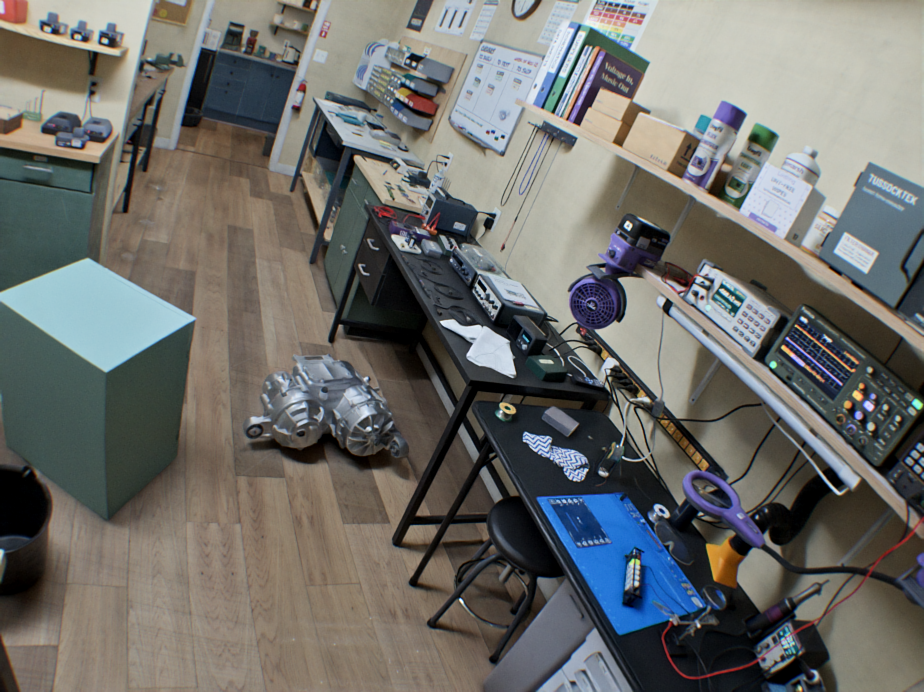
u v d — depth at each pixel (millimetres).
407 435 2573
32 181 1703
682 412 1637
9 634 1088
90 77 1871
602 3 2154
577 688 1199
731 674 1038
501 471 2421
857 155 1188
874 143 1144
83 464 1433
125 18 1800
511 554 1491
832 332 880
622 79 1446
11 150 1605
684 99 1735
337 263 3337
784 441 1325
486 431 1511
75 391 1311
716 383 1542
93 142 1843
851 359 845
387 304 2488
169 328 1512
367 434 2154
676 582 1251
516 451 1479
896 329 676
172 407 1696
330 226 3888
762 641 1110
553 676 1253
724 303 1093
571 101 1486
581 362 2019
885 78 1109
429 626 1726
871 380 804
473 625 1801
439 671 1593
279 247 3752
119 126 2051
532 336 1837
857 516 1110
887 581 682
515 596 1987
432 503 2252
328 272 3490
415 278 2065
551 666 1348
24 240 1807
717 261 1582
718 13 1603
